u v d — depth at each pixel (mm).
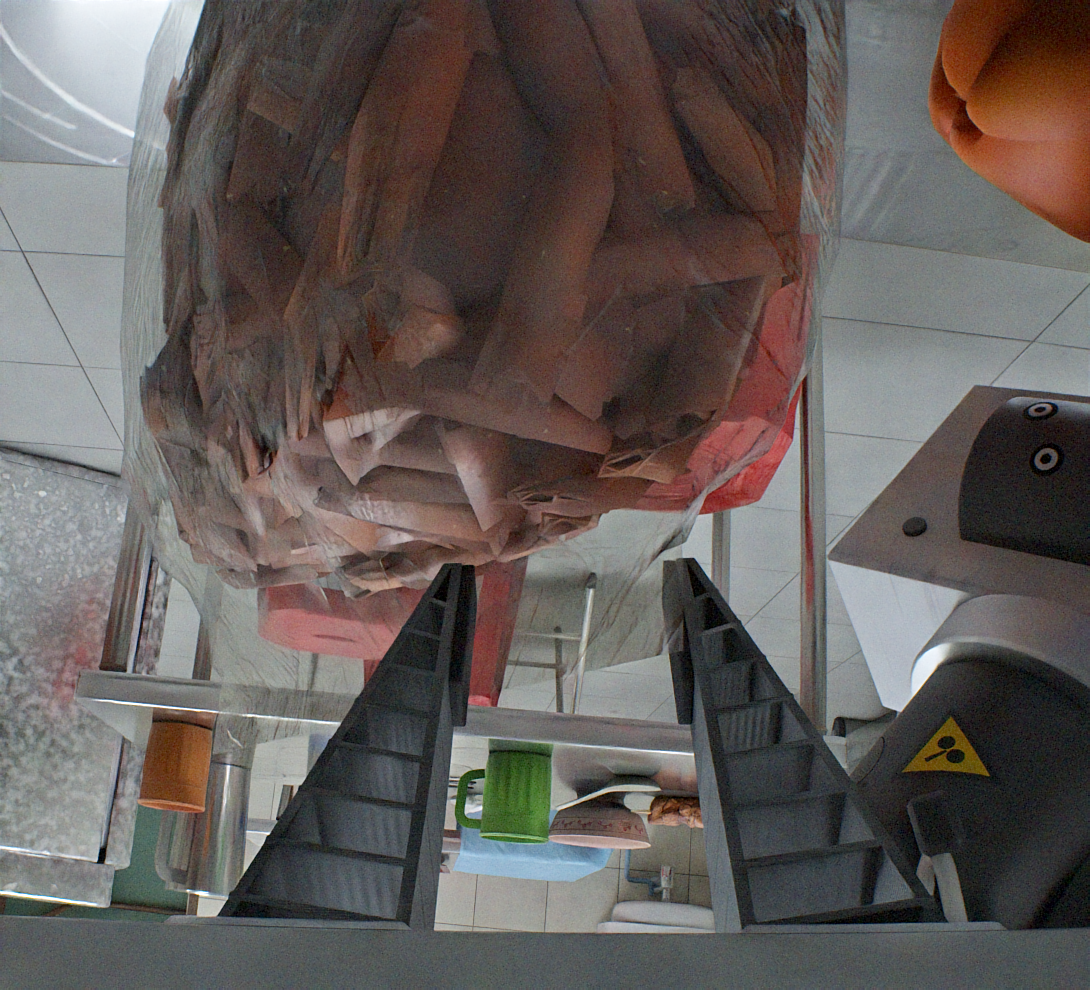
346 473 229
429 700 170
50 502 2674
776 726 156
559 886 5149
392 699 174
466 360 191
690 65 206
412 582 264
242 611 3839
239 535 263
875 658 325
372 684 167
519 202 185
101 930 101
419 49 182
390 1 190
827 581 2991
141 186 1672
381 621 2108
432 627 189
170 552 2783
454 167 186
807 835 140
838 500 2492
